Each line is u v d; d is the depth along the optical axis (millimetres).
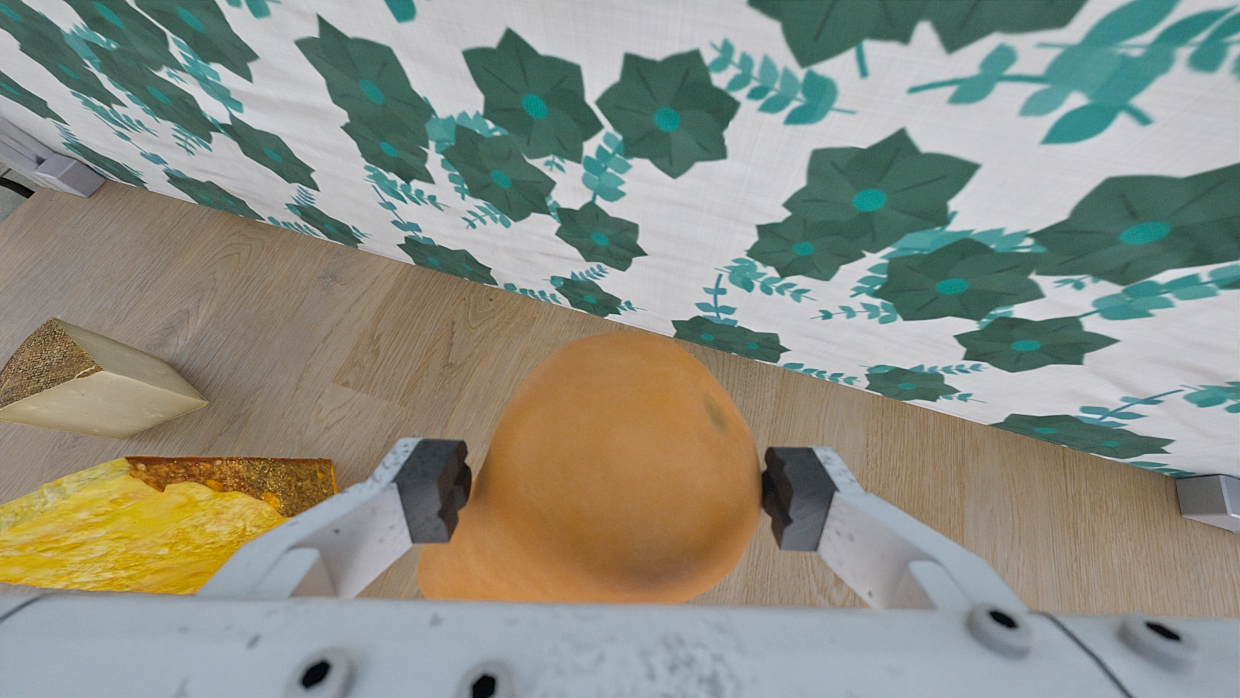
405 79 278
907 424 443
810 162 239
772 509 103
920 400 439
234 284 531
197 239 560
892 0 167
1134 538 397
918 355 371
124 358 425
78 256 553
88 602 56
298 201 482
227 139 413
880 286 310
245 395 472
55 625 52
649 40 209
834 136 222
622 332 103
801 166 243
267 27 276
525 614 55
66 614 54
